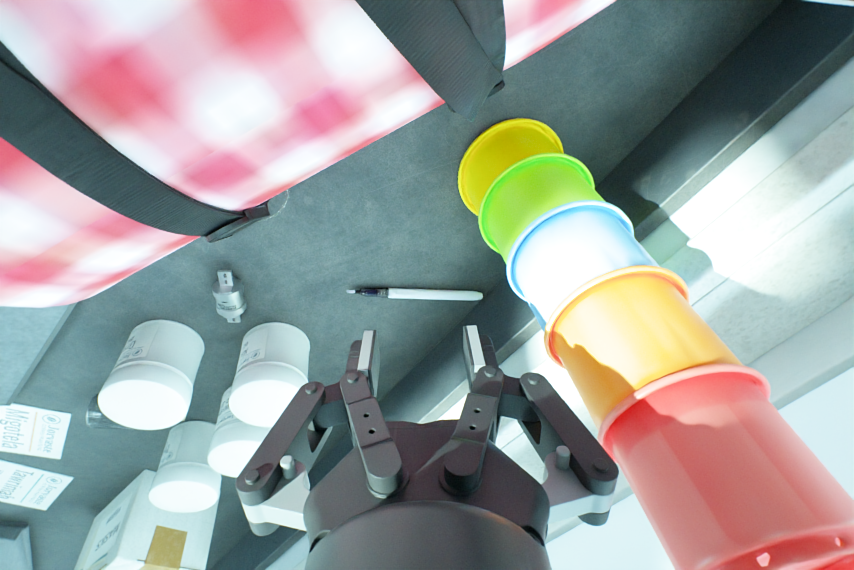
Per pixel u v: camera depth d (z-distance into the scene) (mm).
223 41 149
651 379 199
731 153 352
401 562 105
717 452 170
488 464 159
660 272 240
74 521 703
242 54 154
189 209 204
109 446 600
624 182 418
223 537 801
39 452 585
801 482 156
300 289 479
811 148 297
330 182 407
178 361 453
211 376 543
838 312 363
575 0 184
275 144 191
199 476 537
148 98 157
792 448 167
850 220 306
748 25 370
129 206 188
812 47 325
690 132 381
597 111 399
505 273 503
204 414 585
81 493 658
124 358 439
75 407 545
